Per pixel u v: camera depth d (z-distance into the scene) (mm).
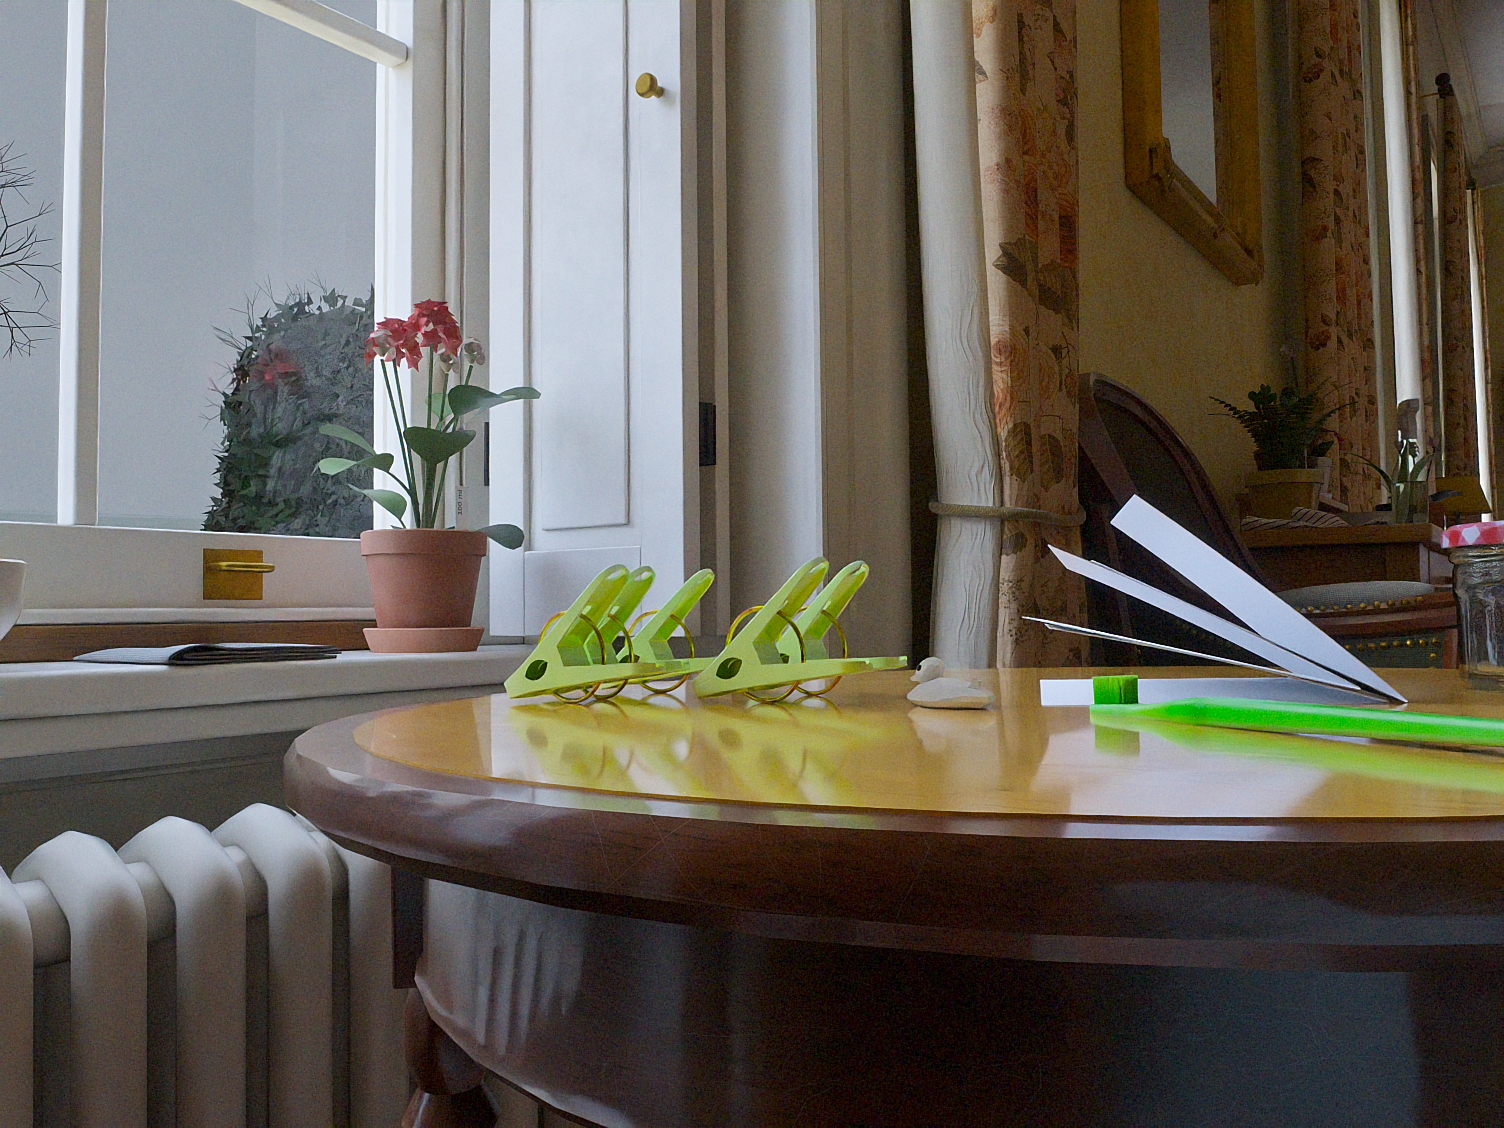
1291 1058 222
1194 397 2308
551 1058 301
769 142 1184
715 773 279
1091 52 1878
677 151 1131
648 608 1137
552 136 1237
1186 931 185
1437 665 1205
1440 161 5950
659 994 275
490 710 500
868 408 1215
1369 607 1233
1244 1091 224
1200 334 2361
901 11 1267
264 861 764
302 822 847
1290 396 2390
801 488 1150
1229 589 534
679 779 269
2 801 919
